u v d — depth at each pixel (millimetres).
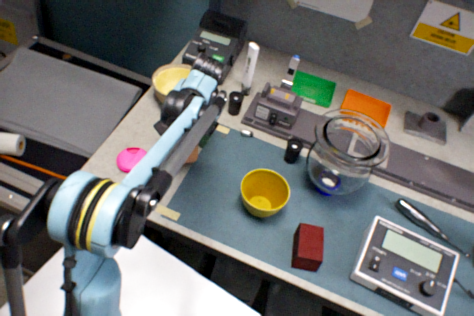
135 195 338
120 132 974
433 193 955
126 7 1409
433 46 1057
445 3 975
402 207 908
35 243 1247
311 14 1125
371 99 1135
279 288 1328
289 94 1005
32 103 1301
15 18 1587
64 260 376
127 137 967
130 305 766
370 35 1102
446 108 1166
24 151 1198
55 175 1153
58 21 1589
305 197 921
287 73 993
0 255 352
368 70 1178
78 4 1486
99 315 425
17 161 1165
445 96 1142
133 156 910
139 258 825
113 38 1538
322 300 793
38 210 356
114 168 908
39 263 1394
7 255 351
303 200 915
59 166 1181
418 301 761
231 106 1028
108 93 1363
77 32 1591
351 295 791
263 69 1186
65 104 1315
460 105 1143
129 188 371
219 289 805
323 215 897
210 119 492
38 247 1265
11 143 1143
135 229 365
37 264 1414
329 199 926
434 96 1155
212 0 1188
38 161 1183
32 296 755
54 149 1216
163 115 571
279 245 839
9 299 386
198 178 918
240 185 920
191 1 1290
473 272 854
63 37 1643
